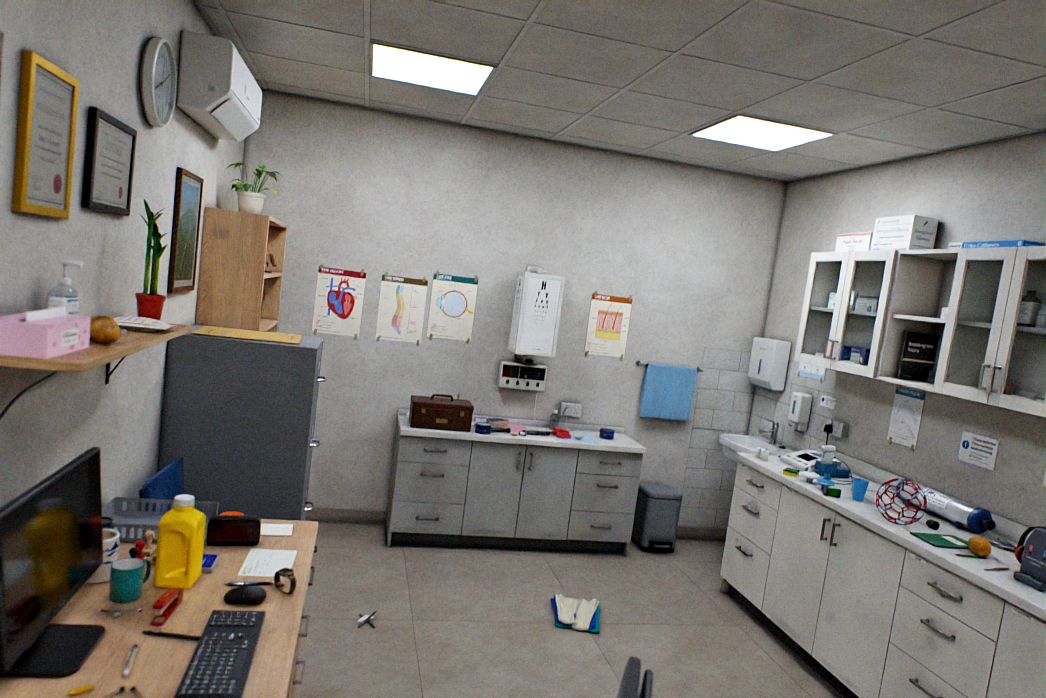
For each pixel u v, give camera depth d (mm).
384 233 4616
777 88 3102
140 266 2613
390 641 3341
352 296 4621
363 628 3428
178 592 1956
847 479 3975
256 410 3201
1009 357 2920
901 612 2985
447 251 4716
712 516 5380
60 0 1769
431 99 4088
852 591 3279
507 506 4583
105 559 2017
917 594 2913
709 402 5258
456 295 4762
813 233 4807
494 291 4816
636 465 4740
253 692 1608
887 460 3939
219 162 3738
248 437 3208
